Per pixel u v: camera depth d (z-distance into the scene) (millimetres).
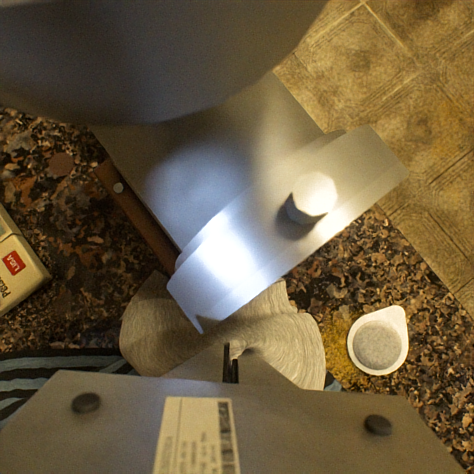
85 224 357
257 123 116
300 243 98
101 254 353
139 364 261
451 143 1285
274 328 190
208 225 112
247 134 115
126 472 66
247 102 118
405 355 336
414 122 1295
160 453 71
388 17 1348
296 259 98
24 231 356
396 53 1329
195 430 78
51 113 64
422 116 1298
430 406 334
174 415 83
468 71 1320
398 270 350
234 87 66
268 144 115
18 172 363
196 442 75
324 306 346
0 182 362
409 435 83
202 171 116
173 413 83
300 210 86
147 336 272
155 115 66
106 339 342
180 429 78
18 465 65
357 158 106
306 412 89
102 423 78
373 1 1356
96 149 366
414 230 1245
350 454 75
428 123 1295
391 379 337
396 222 1249
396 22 1345
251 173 113
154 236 283
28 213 358
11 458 67
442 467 74
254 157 114
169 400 88
